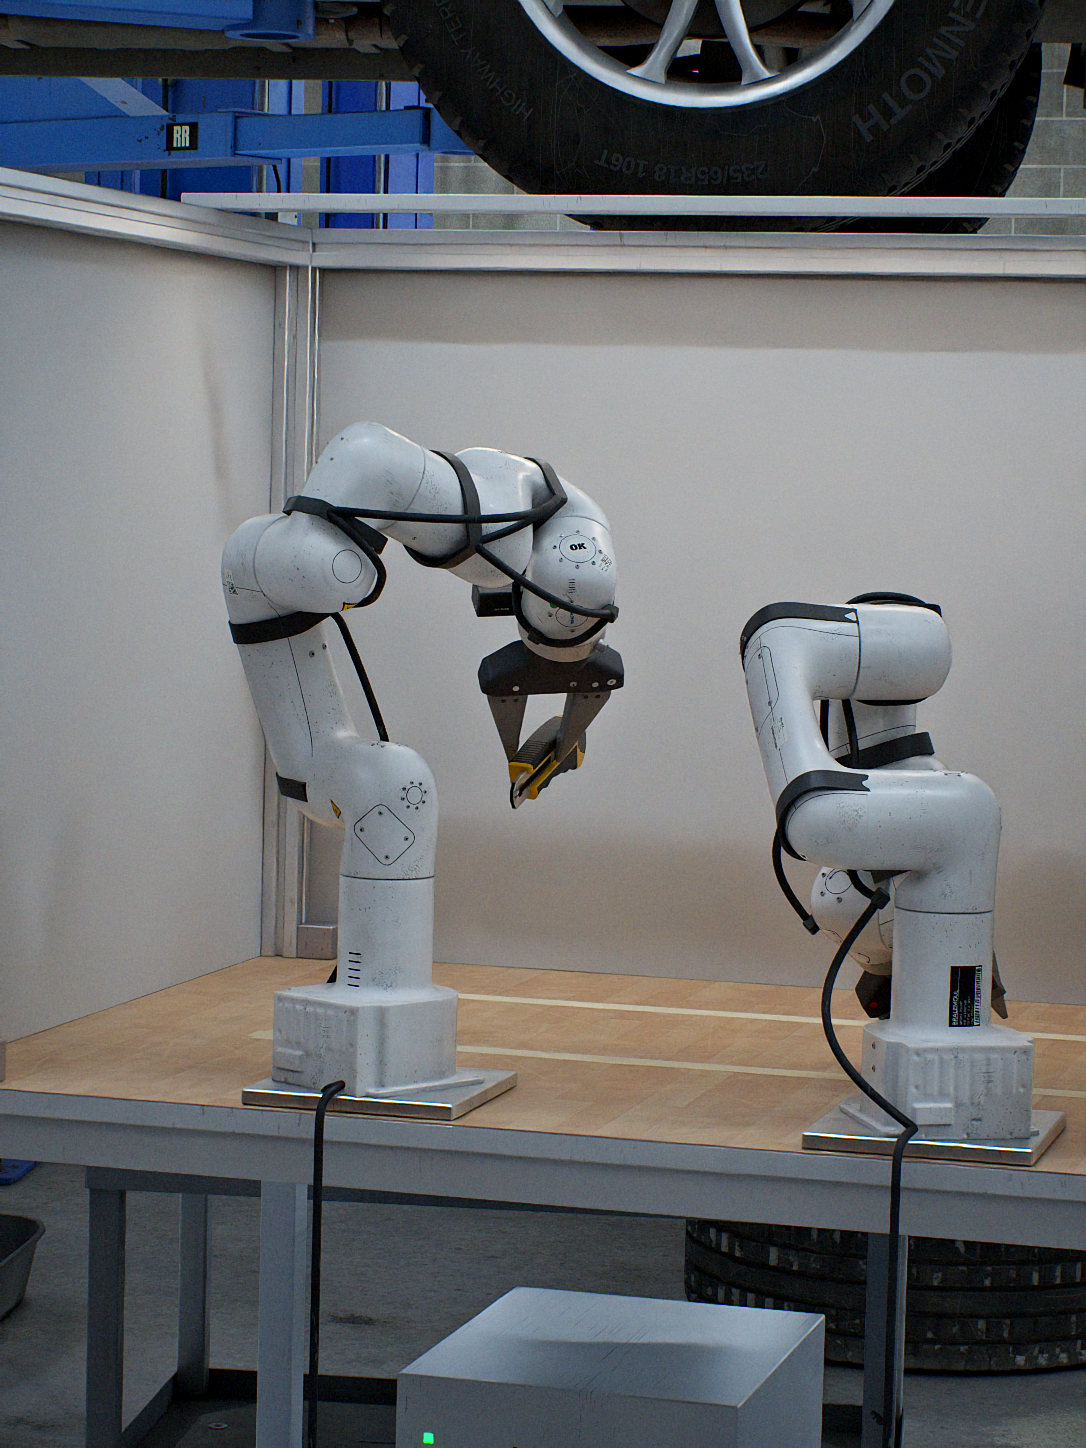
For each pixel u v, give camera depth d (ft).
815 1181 9.437
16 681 10.736
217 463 12.213
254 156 19.592
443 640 12.700
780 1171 9.428
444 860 12.747
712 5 13.206
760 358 12.328
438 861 12.753
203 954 12.293
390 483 9.808
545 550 10.187
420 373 12.665
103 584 11.328
